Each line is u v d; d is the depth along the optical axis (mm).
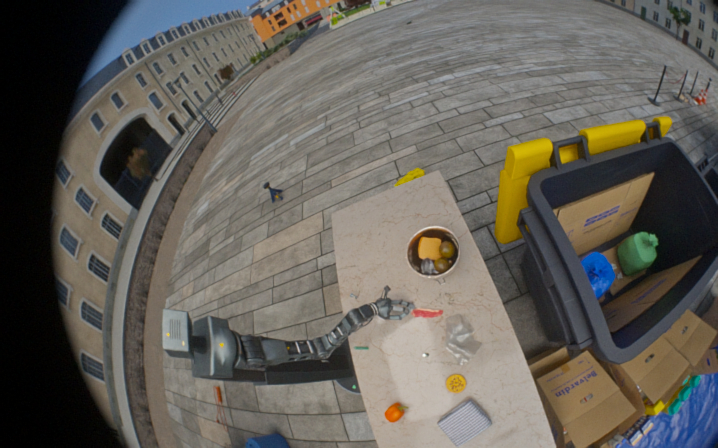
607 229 1239
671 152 756
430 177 1350
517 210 1129
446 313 951
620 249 1218
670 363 547
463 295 974
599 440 781
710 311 766
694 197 648
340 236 1286
